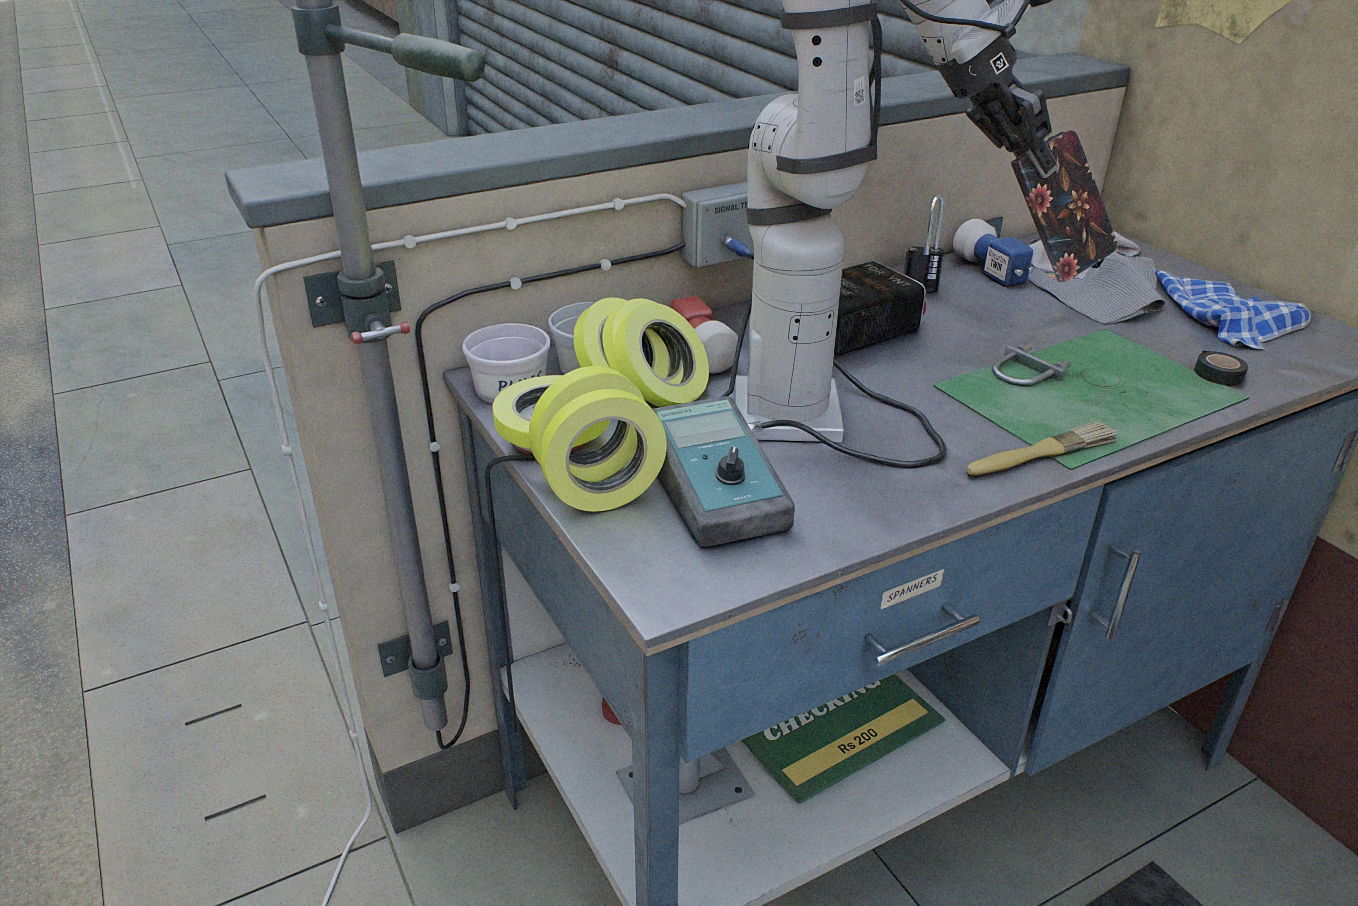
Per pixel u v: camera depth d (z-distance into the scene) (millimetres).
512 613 1514
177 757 1762
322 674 1926
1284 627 1619
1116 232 1673
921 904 1538
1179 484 1216
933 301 1450
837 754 1400
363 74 5790
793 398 1127
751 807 1342
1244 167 1485
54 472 2479
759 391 1140
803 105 946
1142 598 1310
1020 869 1588
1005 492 1063
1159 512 1225
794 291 1060
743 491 992
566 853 1608
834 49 922
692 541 993
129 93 5425
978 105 1159
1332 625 1547
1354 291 1394
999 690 1372
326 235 1132
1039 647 1281
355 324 1116
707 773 1378
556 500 1048
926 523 1018
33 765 1747
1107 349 1326
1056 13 1698
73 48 6309
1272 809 1682
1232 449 1237
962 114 1484
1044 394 1228
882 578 1010
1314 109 1379
